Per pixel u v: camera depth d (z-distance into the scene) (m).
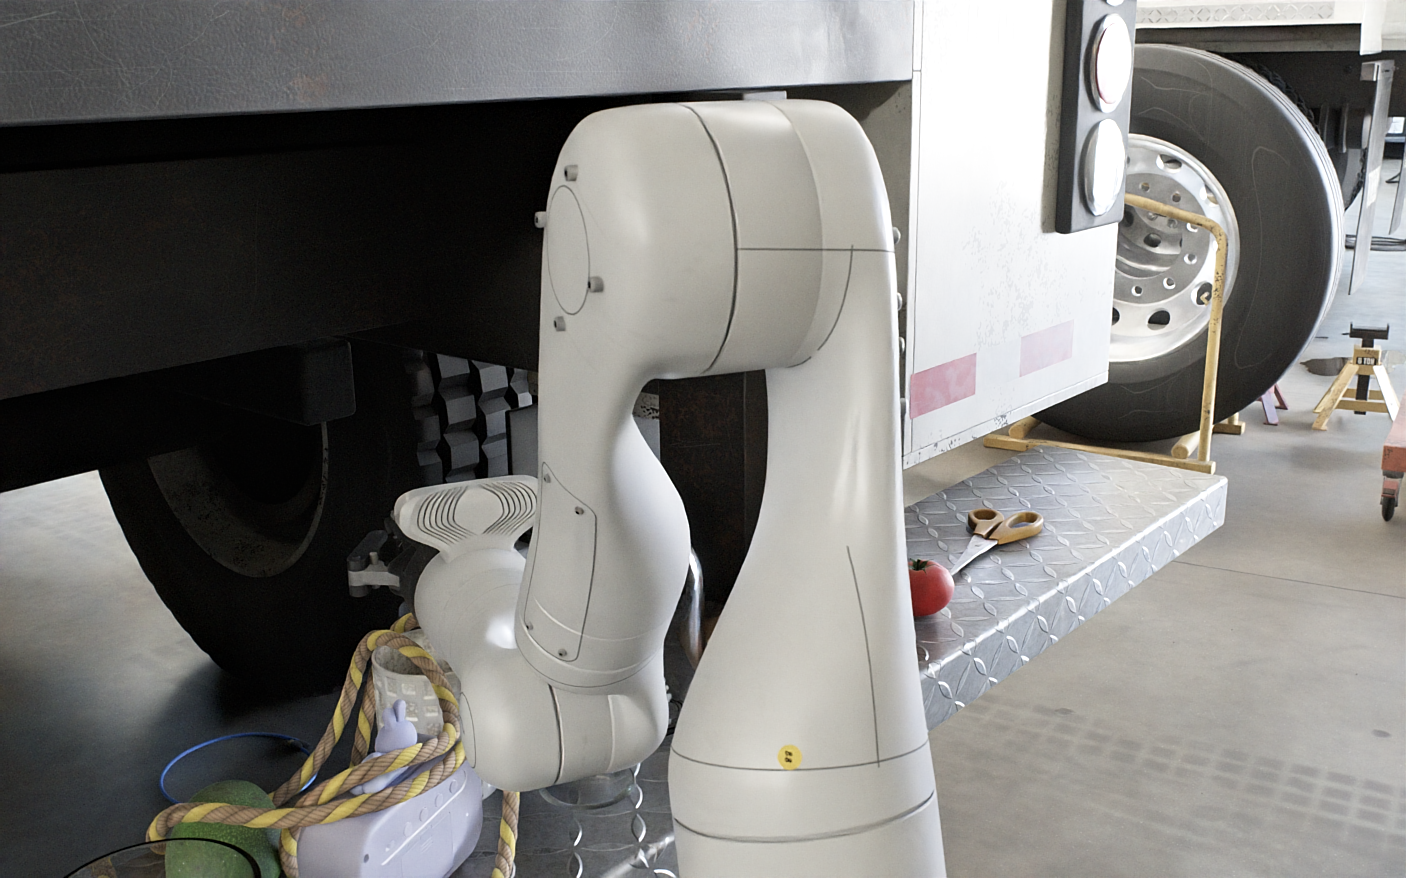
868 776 0.444
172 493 2.511
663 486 0.561
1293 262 3.409
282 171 1.290
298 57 0.865
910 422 1.506
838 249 0.445
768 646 0.456
